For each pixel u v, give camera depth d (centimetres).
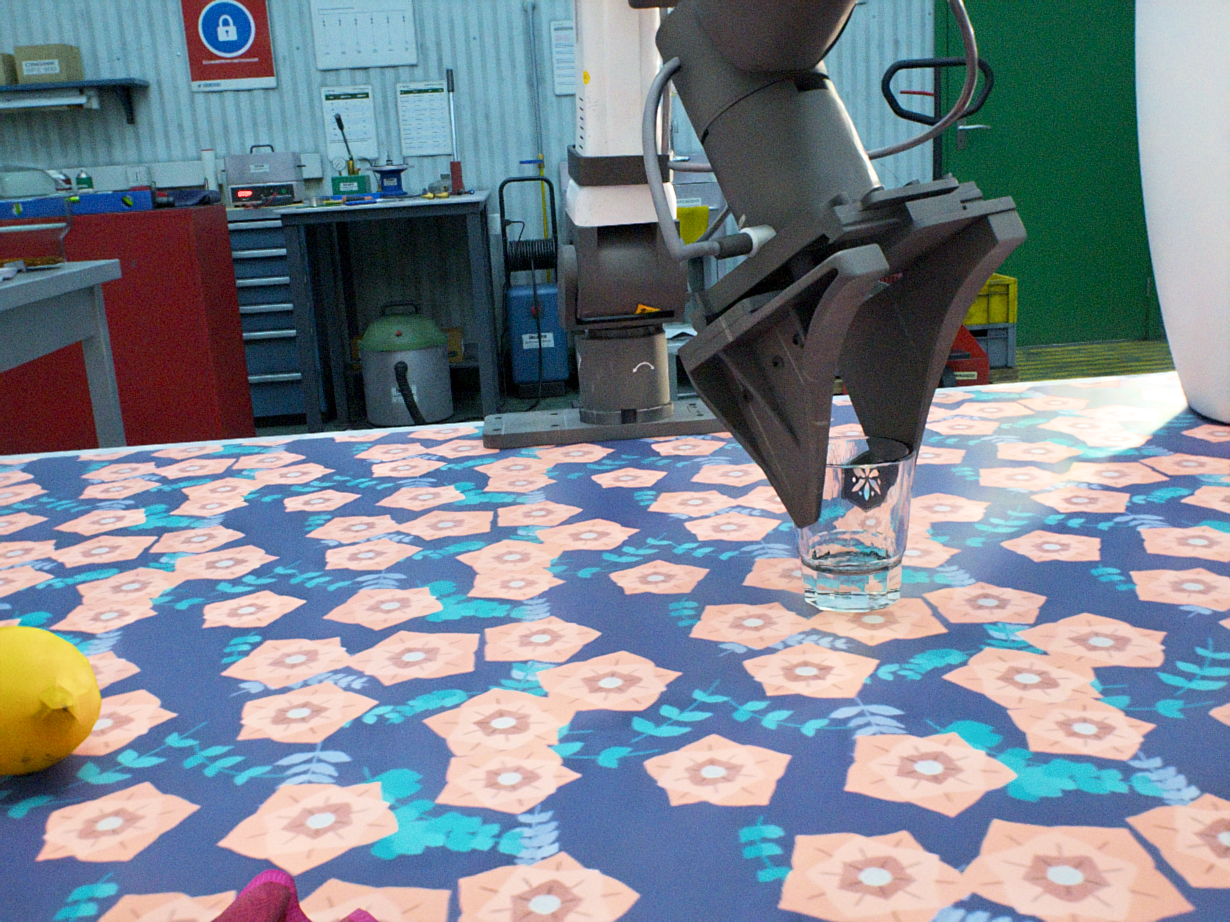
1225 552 54.3
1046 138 557.1
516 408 509.9
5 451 349.1
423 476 76.7
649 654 47.0
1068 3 544.0
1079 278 573.6
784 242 45.2
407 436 88.7
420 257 546.0
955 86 548.3
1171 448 72.4
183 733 42.7
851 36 540.0
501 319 556.1
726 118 47.3
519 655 47.7
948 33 542.7
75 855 35.2
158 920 31.8
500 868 33.3
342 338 551.5
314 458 83.5
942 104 548.2
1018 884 31.1
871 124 549.6
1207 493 63.1
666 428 83.3
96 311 225.6
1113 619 47.6
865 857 32.7
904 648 46.1
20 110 503.6
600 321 82.8
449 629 50.8
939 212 44.8
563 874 32.8
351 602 54.8
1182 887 30.6
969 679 43.1
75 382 346.3
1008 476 68.6
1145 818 33.7
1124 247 571.9
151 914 32.1
